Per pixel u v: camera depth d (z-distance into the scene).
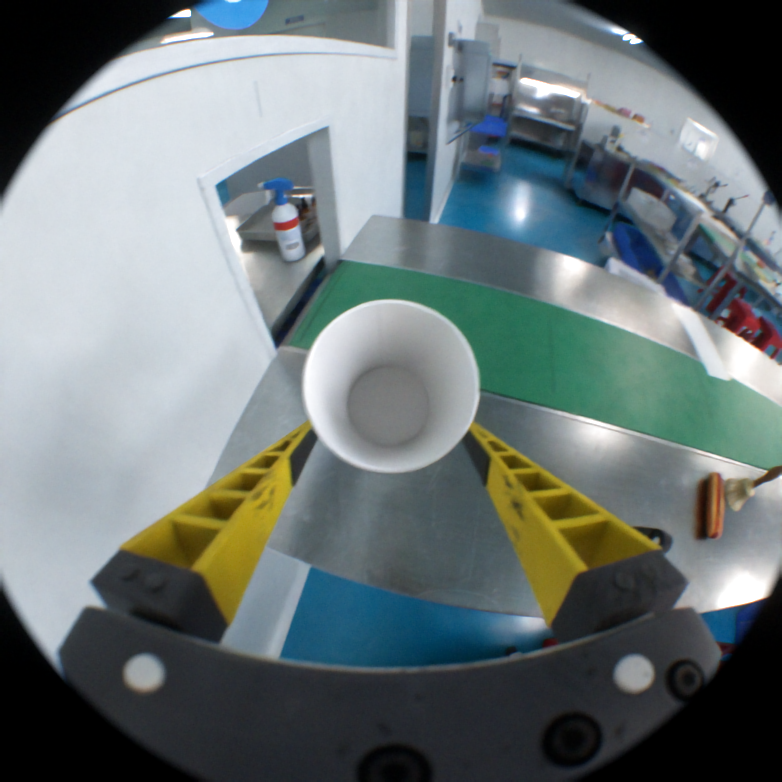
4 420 0.118
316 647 0.857
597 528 0.062
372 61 0.493
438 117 1.425
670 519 0.384
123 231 0.201
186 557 0.066
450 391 0.170
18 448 0.133
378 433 0.212
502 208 2.581
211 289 0.358
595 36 1.924
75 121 0.094
